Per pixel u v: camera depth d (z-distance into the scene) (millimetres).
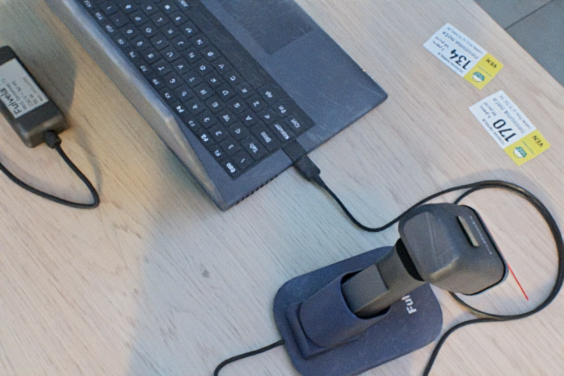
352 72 703
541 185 687
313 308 530
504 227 657
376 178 661
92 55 667
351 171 661
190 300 575
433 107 713
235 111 657
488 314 603
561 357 602
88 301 562
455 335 597
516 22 1853
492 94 734
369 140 681
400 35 755
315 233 623
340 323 510
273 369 558
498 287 625
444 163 682
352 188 652
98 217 598
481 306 614
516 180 685
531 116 728
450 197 664
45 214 592
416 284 476
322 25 744
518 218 664
